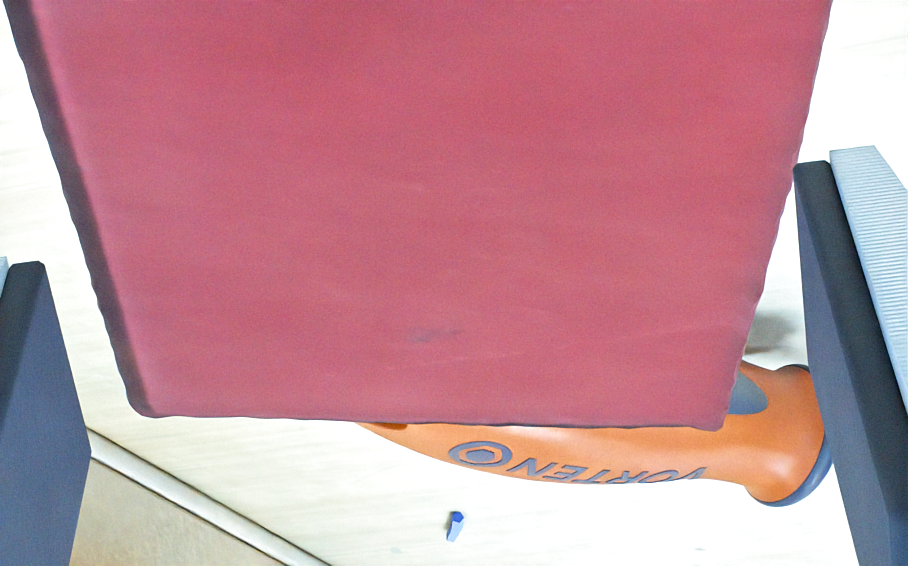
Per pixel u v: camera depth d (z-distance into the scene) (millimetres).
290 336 193
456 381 200
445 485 373
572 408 206
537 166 165
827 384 127
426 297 185
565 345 193
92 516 352
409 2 146
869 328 117
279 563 395
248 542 388
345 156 164
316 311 188
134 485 363
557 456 288
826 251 123
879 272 119
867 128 267
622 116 158
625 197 169
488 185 168
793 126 158
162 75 155
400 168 166
